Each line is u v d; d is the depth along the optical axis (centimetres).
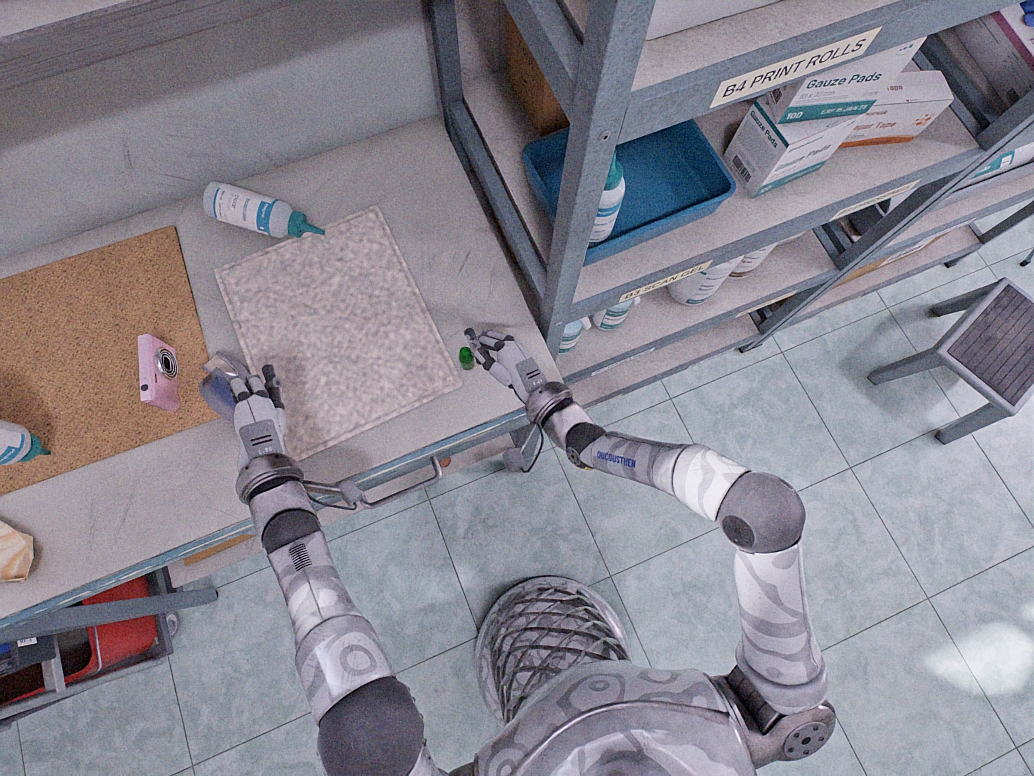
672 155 83.0
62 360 77.5
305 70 73.9
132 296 80.3
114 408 75.6
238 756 139.1
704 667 145.6
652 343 115.5
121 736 140.1
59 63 47.0
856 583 151.8
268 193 85.8
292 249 82.6
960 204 125.8
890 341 172.1
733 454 161.7
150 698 142.6
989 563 153.6
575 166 46.1
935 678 145.3
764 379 168.3
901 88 76.9
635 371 153.9
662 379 168.1
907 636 148.2
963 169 88.2
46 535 71.1
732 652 146.7
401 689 38.3
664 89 40.9
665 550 153.9
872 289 161.5
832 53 44.5
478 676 131.0
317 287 80.9
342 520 155.6
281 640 146.7
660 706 50.2
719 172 77.1
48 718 141.1
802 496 158.4
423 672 144.8
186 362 77.5
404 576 151.5
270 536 50.7
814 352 170.9
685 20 41.2
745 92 44.6
